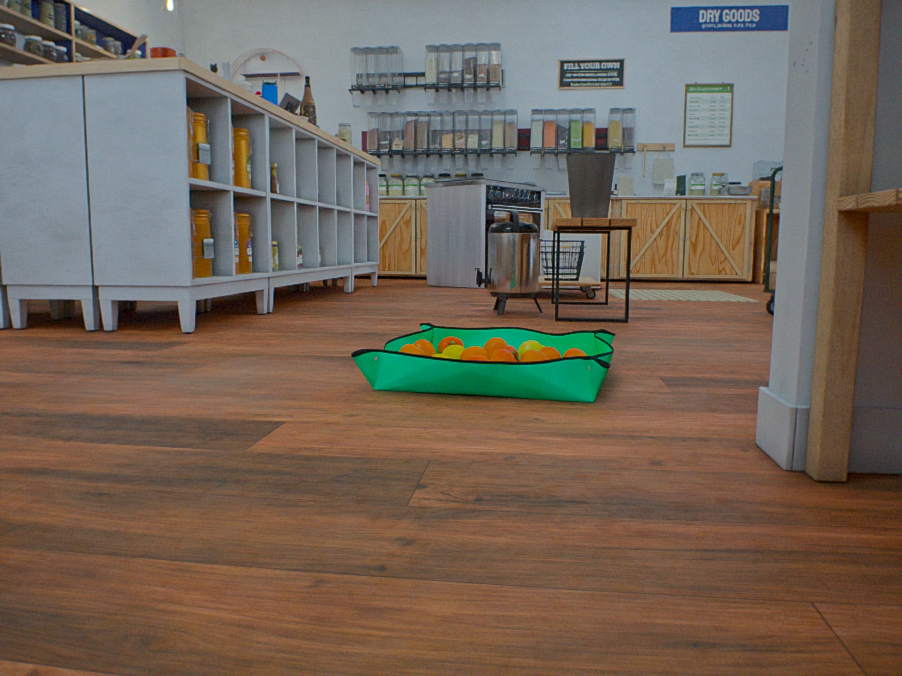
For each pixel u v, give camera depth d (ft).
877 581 2.191
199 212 8.810
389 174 22.870
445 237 17.833
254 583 2.186
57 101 8.056
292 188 11.608
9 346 7.202
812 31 3.128
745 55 20.936
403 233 21.316
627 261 9.659
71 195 8.191
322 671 1.731
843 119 2.918
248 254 10.182
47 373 5.704
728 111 21.196
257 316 10.357
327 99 22.804
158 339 7.804
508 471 3.306
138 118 7.952
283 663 1.763
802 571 2.270
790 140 3.413
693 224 20.156
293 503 2.876
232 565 2.308
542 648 1.839
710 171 21.533
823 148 3.126
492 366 4.789
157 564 2.305
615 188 21.124
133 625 1.926
